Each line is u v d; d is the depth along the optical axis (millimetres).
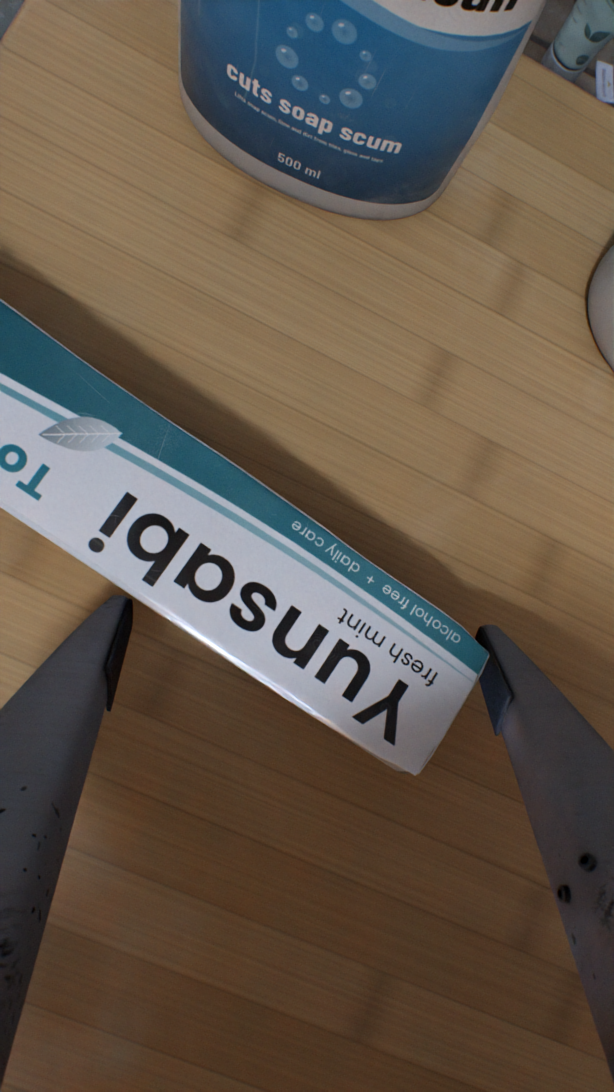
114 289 203
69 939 185
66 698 145
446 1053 200
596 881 125
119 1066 185
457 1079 200
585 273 230
